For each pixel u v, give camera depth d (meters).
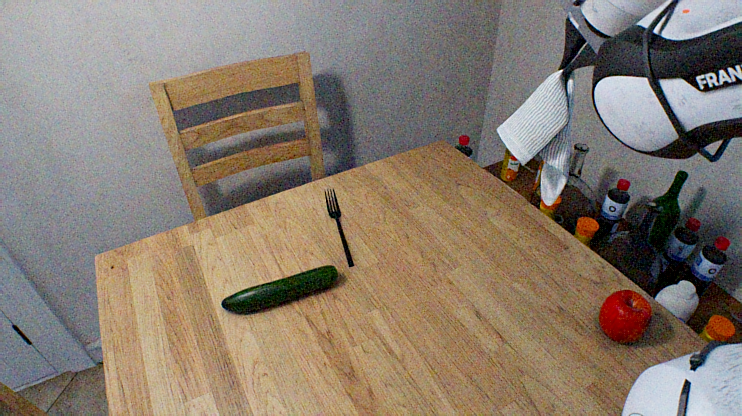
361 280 0.734
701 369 0.195
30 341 1.251
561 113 0.581
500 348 0.624
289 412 0.555
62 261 1.168
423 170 0.989
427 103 1.541
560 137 0.613
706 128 0.220
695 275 0.966
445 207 0.884
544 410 0.547
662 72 0.225
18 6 0.794
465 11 1.389
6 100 0.878
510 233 0.819
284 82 1.104
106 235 1.198
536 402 0.556
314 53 1.212
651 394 0.206
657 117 0.245
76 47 0.899
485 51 1.537
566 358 0.606
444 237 0.814
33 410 0.714
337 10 1.170
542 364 0.601
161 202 1.232
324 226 0.844
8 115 0.897
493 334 0.644
